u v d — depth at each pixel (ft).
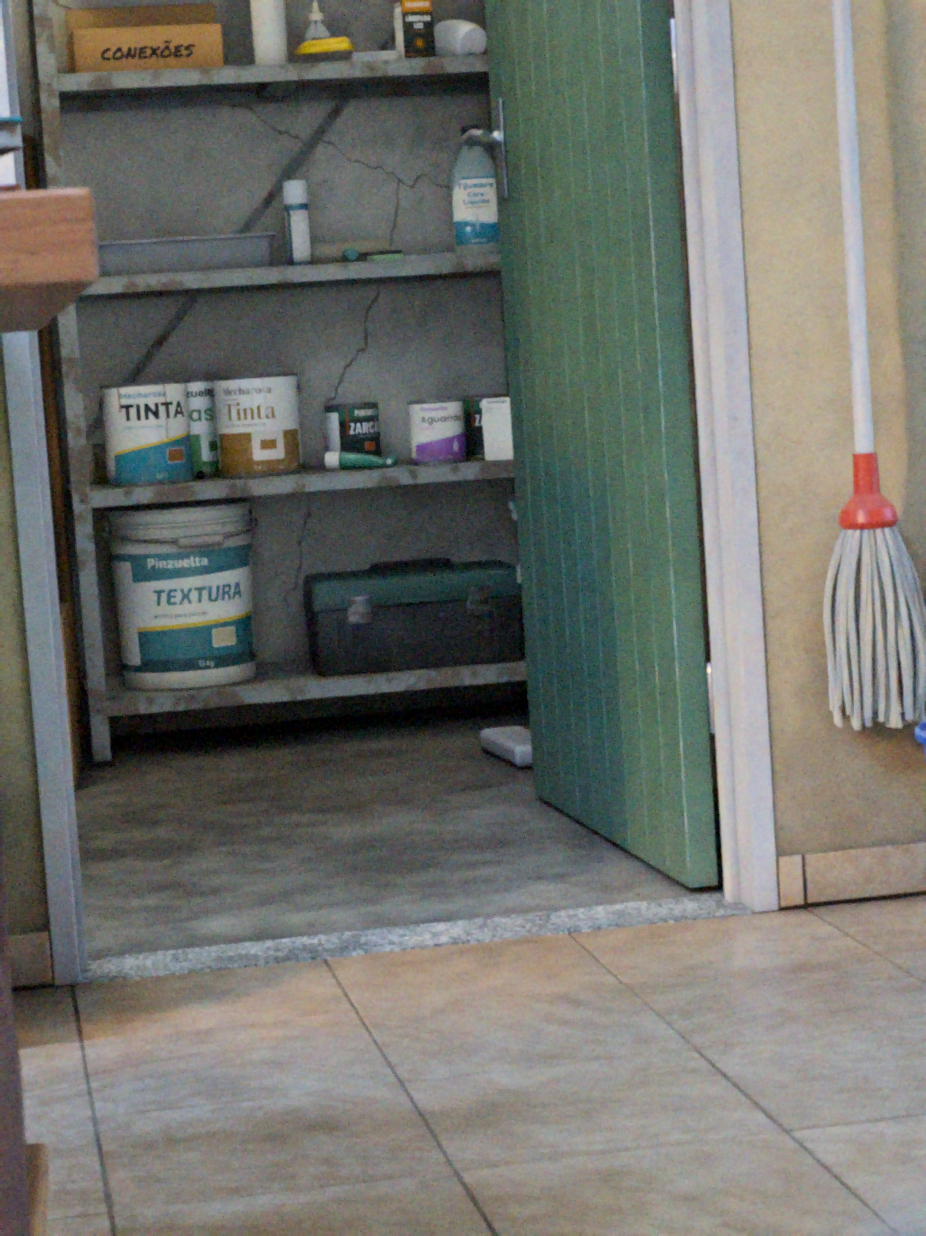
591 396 11.916
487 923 10.778
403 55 16.017
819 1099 8.010
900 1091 8.038
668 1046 8.723
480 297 17.315
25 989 10.174
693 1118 7.904
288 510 17.203
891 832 10.737
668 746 11.190
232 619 16.156
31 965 10.119
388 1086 8.463
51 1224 7.304
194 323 16.991
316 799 14.127
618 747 11.974
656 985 9.559
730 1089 8.181
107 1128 8.201
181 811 14.026
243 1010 9.594
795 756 10.636
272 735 16.683
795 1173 7.321
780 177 10.423
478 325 17.328
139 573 16.038
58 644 10.265
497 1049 8.825
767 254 10.440
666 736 11.206
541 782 13.484
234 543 16.145
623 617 11.707
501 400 16.146
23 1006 9.873
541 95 12.325
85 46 15.644
